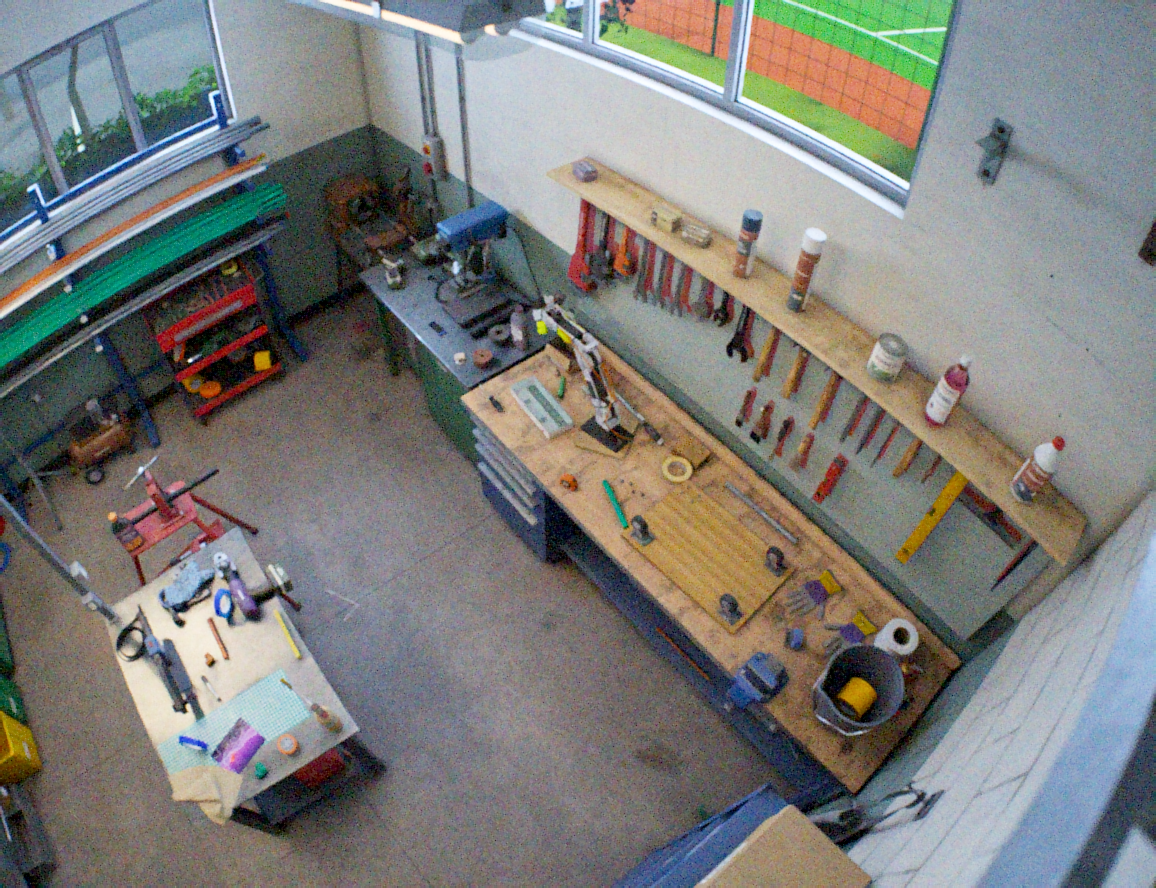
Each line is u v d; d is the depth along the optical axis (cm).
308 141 395.3
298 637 246.9
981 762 118.4
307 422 427.4
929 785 140.1
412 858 266.0
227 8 294.7
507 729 308.5
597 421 297.5
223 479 398.3
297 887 251.3
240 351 445.9
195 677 232.9
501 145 311.2
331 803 280.5
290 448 414.0
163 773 279.7
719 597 252.9
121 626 243.6
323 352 468.0
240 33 311.8
